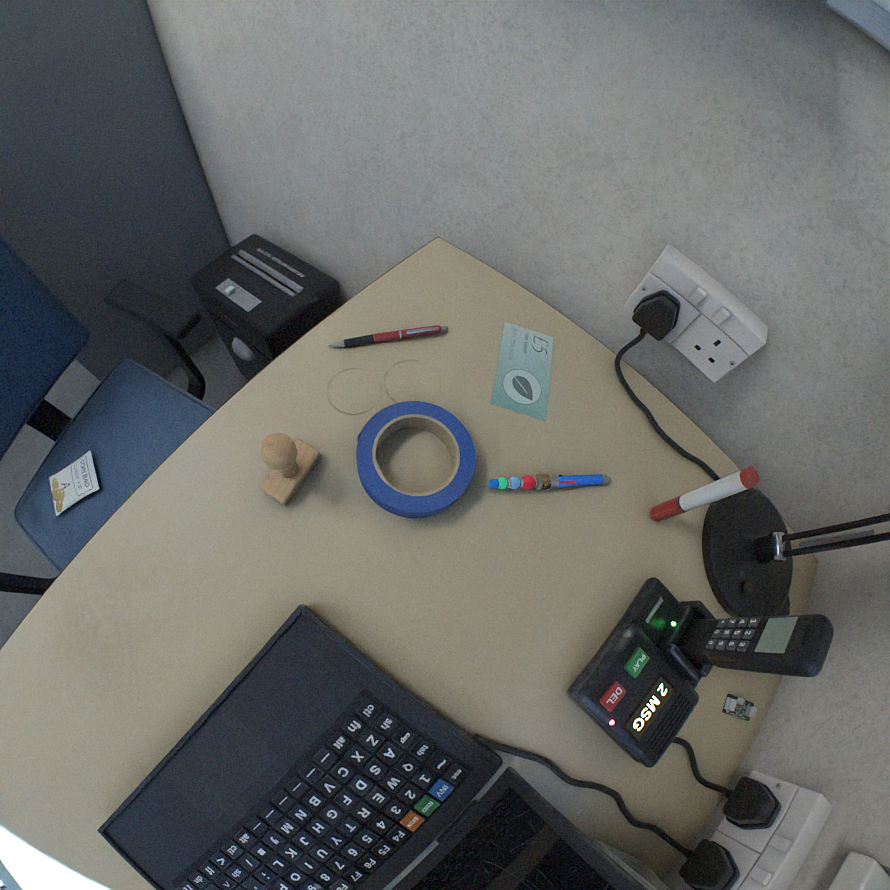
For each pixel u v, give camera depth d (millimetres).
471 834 221
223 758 263
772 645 171
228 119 584
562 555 337
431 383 397
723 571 306
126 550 341
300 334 819
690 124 192
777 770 205
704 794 244
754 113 144
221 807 248
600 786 256
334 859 232
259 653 291
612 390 396
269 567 337
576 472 363
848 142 99
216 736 270
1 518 1092
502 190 396
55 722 279
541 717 289
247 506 355
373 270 720
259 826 241
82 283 777
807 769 175
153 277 945
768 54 99
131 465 654
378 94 377
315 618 301
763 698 271
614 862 134
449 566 336
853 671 192
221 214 950
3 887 188
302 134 520
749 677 282
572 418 383
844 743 156
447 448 371
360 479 355
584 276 412
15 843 222
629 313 401
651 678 263
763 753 235
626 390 392
